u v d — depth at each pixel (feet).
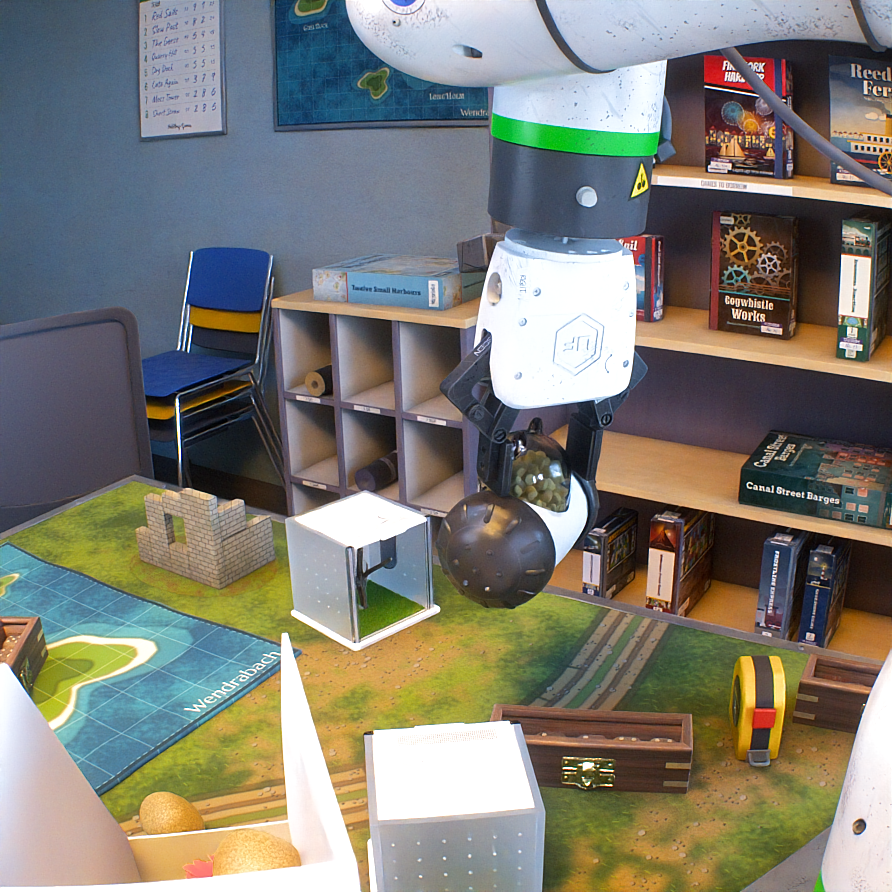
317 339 9.479
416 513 3.171
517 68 1.471
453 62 1.489
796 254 7.038
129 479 4.419
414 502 8.813
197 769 2.456
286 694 1.138
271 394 11.131
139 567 3.553
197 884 0.701
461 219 9.174
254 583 3.437
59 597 3.325
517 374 2.074
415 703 2.762
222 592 3.380
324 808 0.875
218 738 2.593
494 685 2.841
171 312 11.646
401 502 8.810
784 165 6.804
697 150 7.741
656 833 2.197
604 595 8.417
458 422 8.238
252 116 10.119
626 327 2.149
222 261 10.713
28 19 11.744
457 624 3.180
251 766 2.478
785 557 7.194
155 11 10.367
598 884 2.044
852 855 1.408
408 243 9.564
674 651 2.976
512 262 2.003
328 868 0.727
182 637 3.085
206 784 2.398
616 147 1.850
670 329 7.490
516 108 1.865
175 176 10.977
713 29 1.272
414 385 8.618
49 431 6.333
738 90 6.812
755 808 2.250
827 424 7.848
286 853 1.501
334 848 0.844
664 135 1.967
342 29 9.146
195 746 2.553
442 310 8.227
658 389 8.589
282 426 9.315
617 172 1.881
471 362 2.100
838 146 6.583
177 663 2.941
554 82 1.746
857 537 6.814
